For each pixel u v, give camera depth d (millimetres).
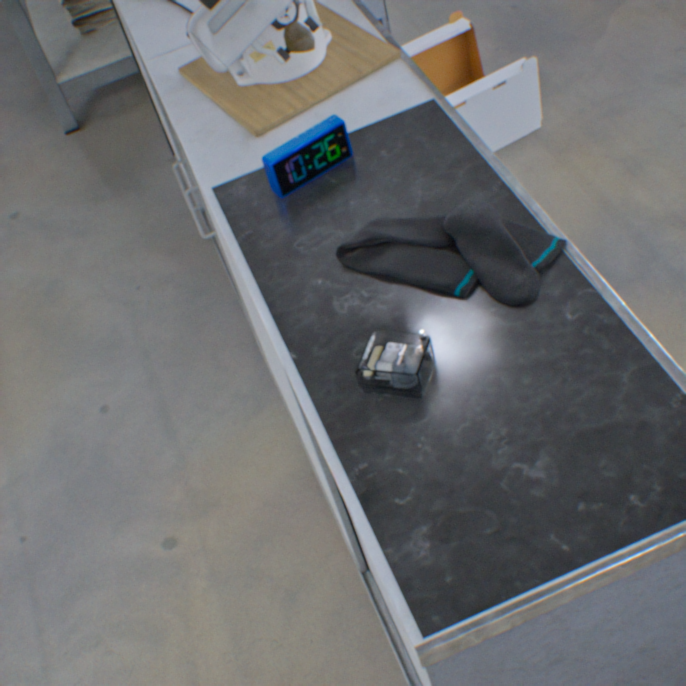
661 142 2839
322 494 2282
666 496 1058
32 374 2756
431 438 1173
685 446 1093
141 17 2031
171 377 2634
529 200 1410
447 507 1106
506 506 1091
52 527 2386
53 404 2661
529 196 1416
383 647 2004
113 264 3001
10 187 3398
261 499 2310
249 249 1472
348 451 1187
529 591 1020
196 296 2826
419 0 3641
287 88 1714
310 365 1292
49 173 3404
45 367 2764
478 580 1040
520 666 1088
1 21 4262
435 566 1061
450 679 1054
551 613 1036
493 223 1348
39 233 3186
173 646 2106
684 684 1267
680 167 2753
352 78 1696
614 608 1076
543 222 1375
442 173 1494
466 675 1060
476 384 1213
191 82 1810
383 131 1595
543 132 2982
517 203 1414
